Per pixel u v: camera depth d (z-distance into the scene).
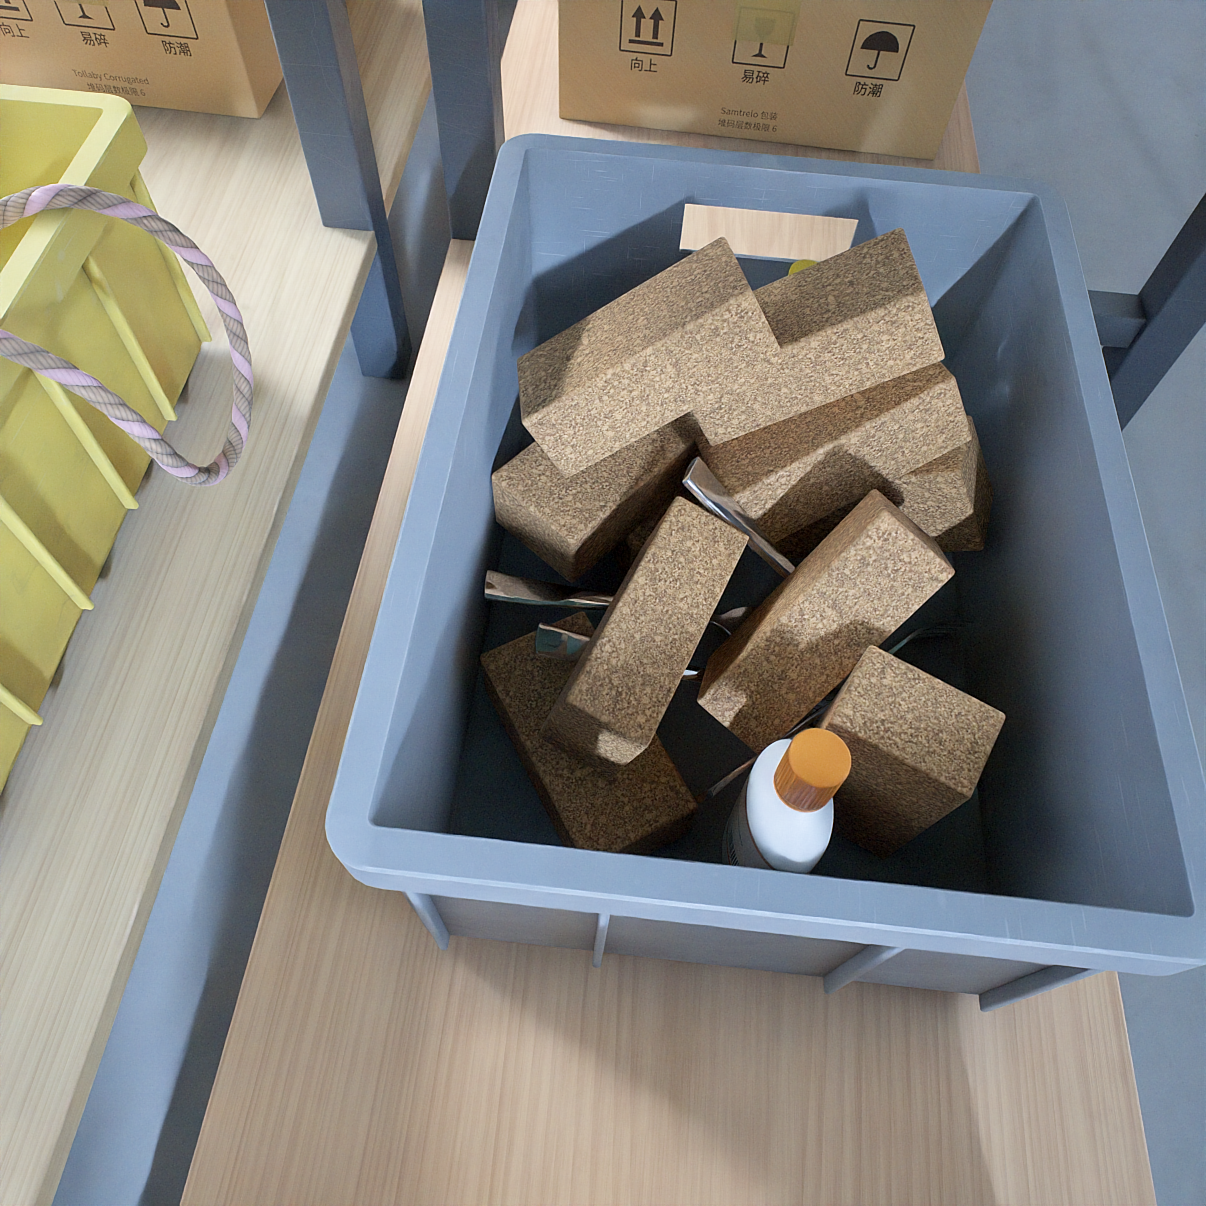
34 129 0.516
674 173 0.499
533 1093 0.420
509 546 0.553
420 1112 0.414
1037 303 0.474
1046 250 0.470
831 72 0.731
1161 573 0.769
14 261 0.439
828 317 0.435
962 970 0.392
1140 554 0.373
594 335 0.451
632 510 0.492
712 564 0.431
